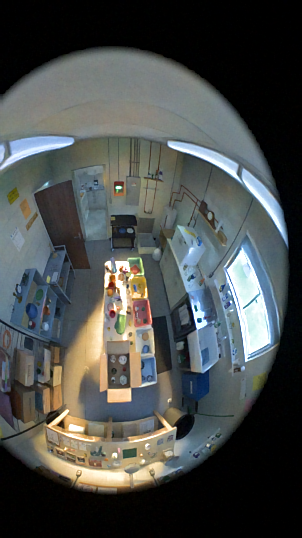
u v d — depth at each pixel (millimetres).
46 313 1791
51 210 1699
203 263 1614
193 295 1482
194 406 878
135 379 946
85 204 4104
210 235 1338
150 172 2000
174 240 1947
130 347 1325
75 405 1247
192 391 924
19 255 1222
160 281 2692
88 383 1546
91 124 506
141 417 1085
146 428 819
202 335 1344
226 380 459
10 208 903
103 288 2660
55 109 145
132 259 1997
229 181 570
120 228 3085
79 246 2384
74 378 1580
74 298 2533
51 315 1802
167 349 1809
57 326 2072
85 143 1516
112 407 1269
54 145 578
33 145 309
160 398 1263
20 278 1244
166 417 886
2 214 768
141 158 1780
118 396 830
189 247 1457
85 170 3546
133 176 2083
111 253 3251
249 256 484
